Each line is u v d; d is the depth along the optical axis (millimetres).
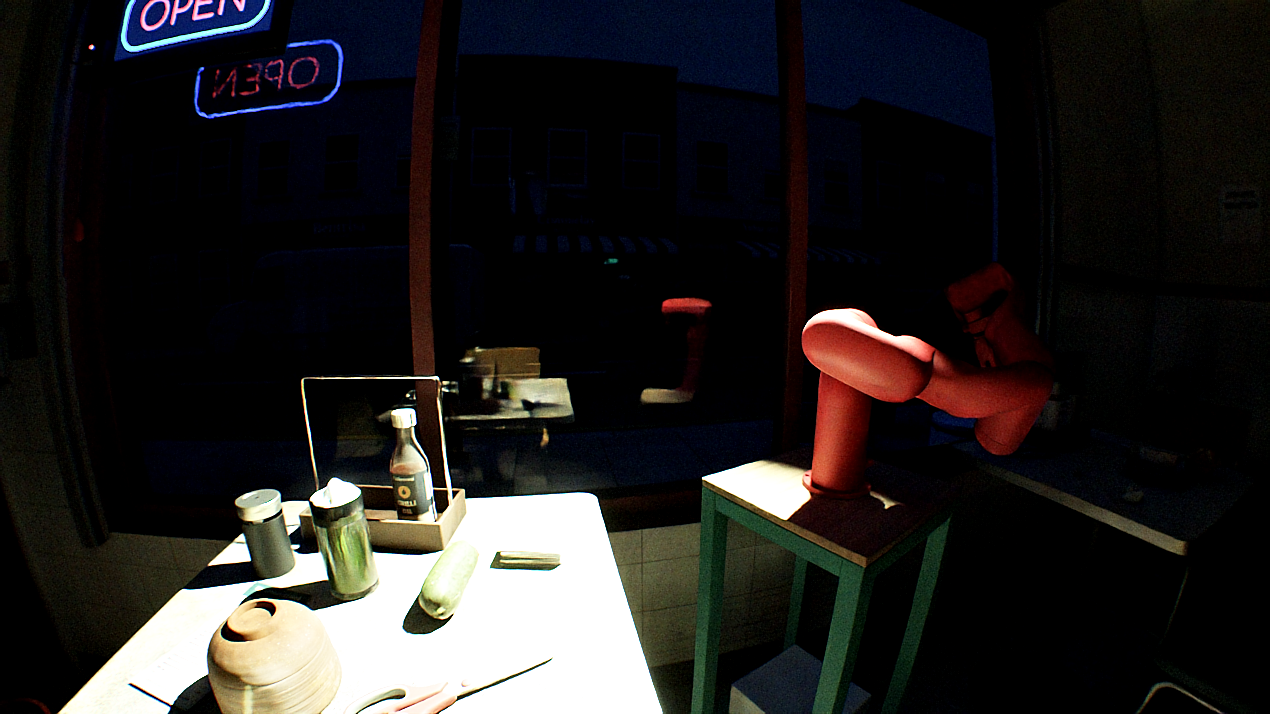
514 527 641
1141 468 719
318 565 522
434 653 404
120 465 760
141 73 541
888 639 1298
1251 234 1117
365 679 351
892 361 604
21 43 463
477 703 348
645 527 1072
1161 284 1566
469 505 751
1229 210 1198
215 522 851
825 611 1257
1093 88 1302
